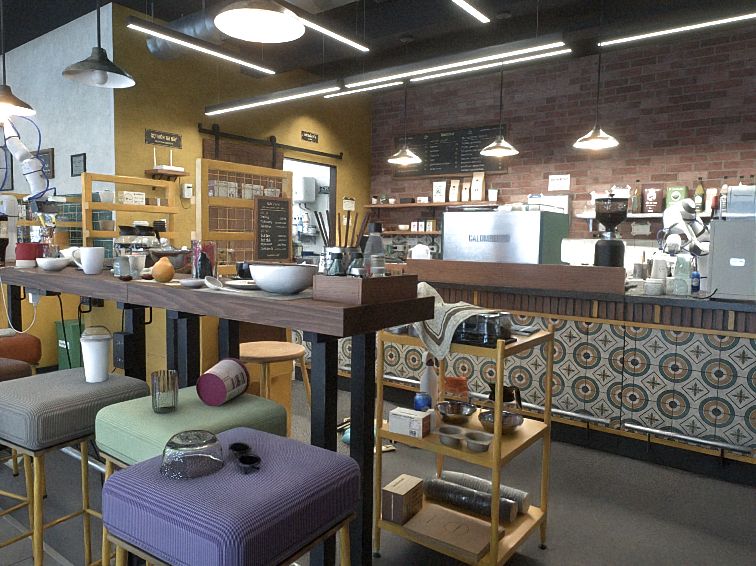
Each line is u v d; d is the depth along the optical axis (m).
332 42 4.577
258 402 1.528
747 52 4.572
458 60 3.264
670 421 2.977
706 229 3.788
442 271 3.741
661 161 4.995
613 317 3.121
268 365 2.420
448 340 1.842
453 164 6.261
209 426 1.351
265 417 1.474
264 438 1.254
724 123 4.691
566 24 4.575
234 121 5.271
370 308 1.300
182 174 4.637
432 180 6.446
